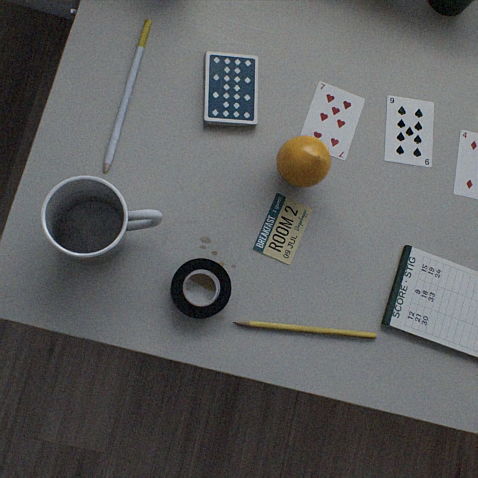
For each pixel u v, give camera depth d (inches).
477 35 31.91
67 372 53.85
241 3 29.98
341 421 57.13
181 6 29.44
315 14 30.55
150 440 54.07
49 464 52.41
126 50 28.63
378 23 31.06
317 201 28.98
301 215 28.68
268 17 30.10
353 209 29.21
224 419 55.41
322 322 28.07
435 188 30.10
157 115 28.37
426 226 29.69
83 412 53.53
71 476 52.54
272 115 29.30
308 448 56.23
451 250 29.70
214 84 28.58
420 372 28.45
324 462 56.27
